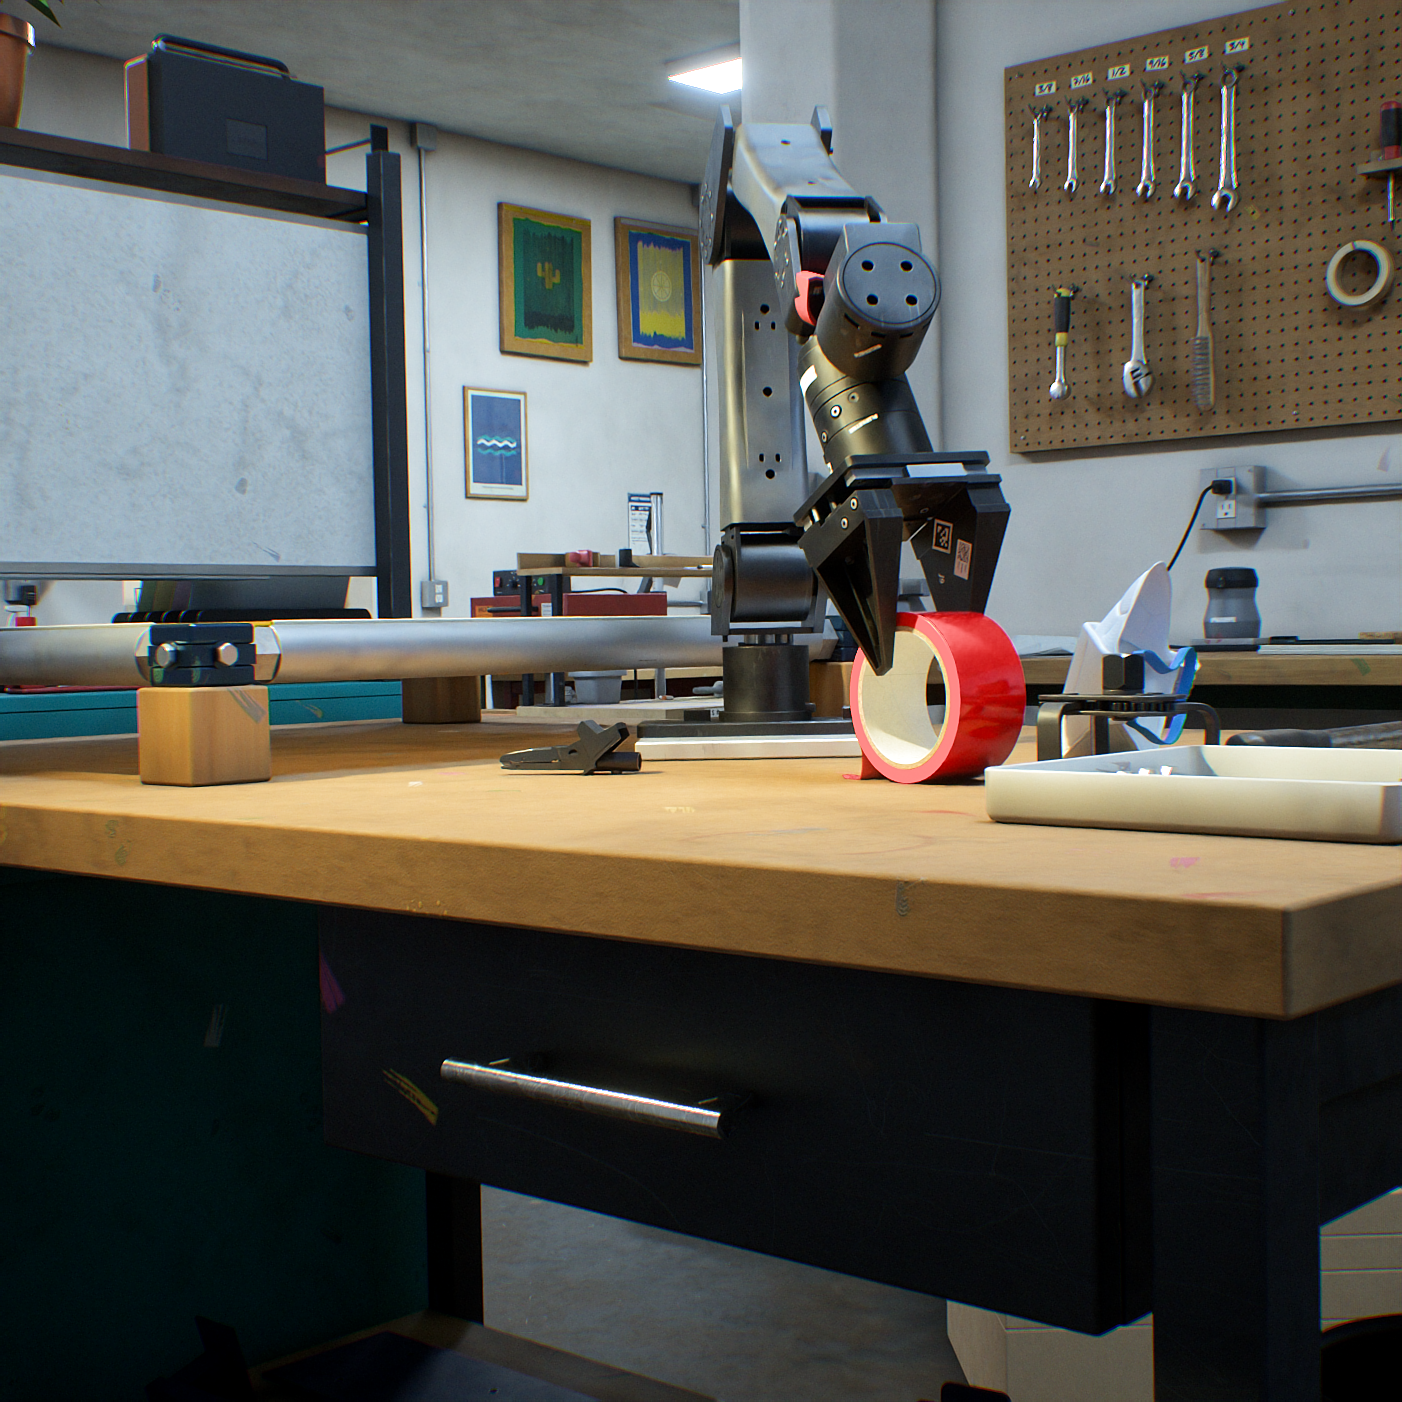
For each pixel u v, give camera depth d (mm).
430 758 1525
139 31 6843
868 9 3908
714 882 819
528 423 8627
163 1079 2130
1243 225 3493
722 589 1486
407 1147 1017
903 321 1150
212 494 2190
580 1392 2035
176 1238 2143
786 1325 2810
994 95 3848
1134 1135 773
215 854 1048
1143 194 3618
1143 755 1049
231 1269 2194
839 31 3907
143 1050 2112
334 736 1895
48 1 6504
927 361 3936
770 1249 860
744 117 4150
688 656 1623
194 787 1272
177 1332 2145
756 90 4041
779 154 1395
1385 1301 2310
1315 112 3399
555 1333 2797
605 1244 3199
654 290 9136
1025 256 3786
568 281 8743
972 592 1209
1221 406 3533
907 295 1157
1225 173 3468
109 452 2098
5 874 1984
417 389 8181
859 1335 2765
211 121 2243
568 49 7153
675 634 1608
